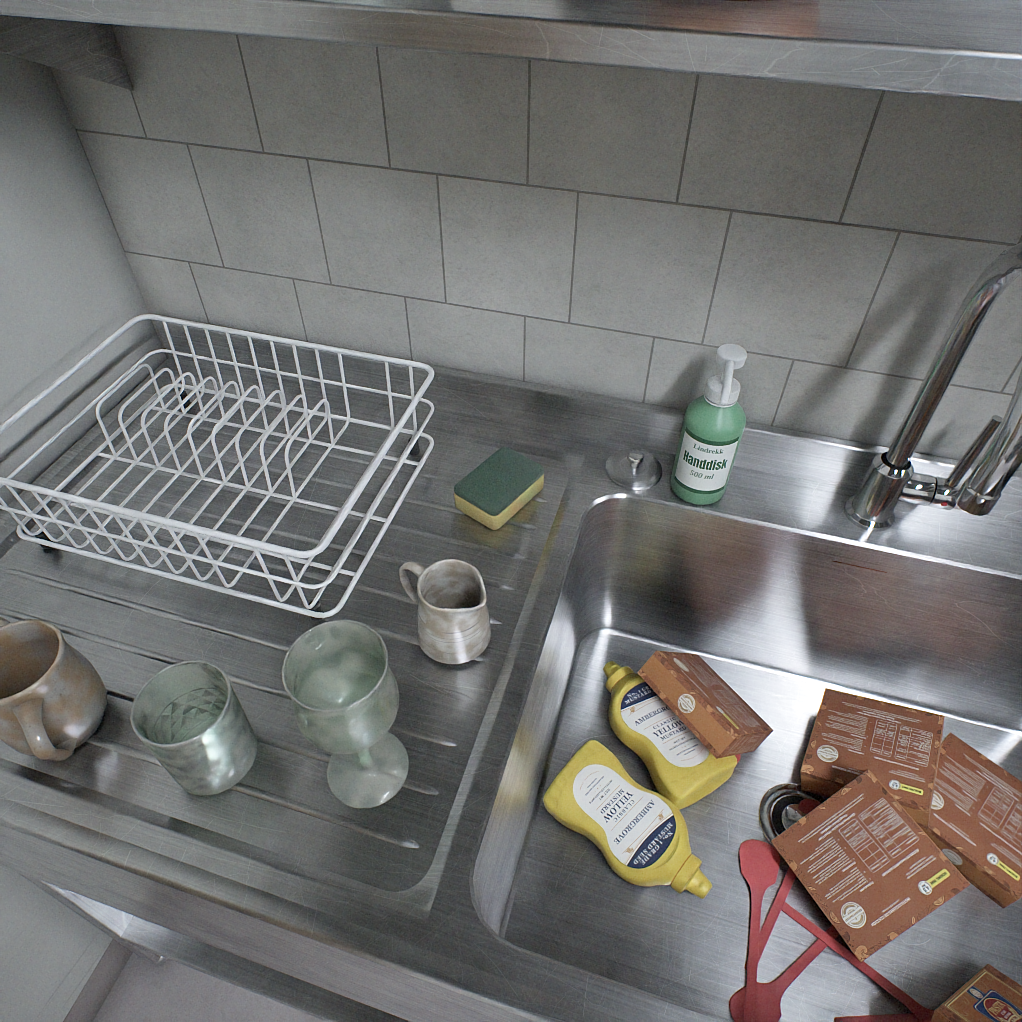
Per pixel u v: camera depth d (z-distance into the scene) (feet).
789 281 2.378
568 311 2.698
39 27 2.212
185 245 3.017
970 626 2.718
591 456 2.948
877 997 2.358
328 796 2.009
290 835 1.937
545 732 2.737
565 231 2.487
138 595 2.492
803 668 3.143
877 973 2.378
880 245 2.220
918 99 1.940
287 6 1.462
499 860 2.237
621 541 2.960
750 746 2.837
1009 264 1.846
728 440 2.518
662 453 2.956
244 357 3.295
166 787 2.028
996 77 1.209
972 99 1.906
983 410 2.487
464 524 2.718
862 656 2.989
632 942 2.469
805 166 2.131
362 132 2.457
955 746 2.827
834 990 2.372
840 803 2.536
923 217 2.132
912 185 2.084
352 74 2.334
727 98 2.070
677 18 1.341
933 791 2.641
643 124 2.182
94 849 1.888
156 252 3.089
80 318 2.993
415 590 2.389
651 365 2.753
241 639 2.367
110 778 2.046
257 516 2.750
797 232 2.265
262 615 2.433
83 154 2.843
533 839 2.705
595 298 2.628
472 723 2.159
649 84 2.104
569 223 2.463
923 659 2.899
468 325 2.874
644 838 2.536
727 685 3.039
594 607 3.218
